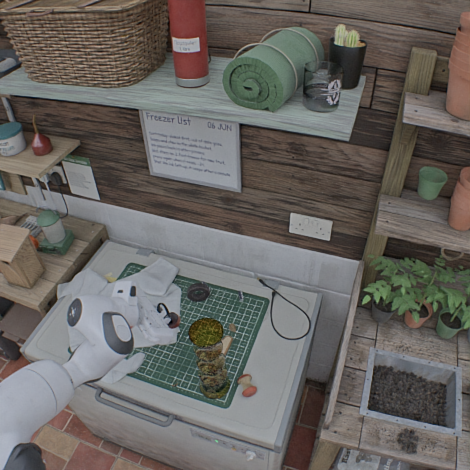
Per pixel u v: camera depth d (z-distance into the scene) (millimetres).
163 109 878
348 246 1430
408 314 1307
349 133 787
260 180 1354
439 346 1284
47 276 1497
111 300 977
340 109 859
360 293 1451
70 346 1308
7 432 575
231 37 1056
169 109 873
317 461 1258
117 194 1615
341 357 1154
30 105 1432
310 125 802
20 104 1444
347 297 1608
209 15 1031
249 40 1048
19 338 1867
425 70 907
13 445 570
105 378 1231
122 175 1532
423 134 1076
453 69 799
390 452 1030
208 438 1240
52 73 942
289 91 822
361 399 1151
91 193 1655
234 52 1084
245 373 1269
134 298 1037
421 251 1347
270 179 1339
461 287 1349
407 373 1273
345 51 869
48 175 1647
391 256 1401
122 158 1474
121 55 878
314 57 912
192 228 1610
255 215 1466
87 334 887
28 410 608
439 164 1119
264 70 781
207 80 940
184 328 1386
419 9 873
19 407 597
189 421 1182
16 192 1802
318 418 1976
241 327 1396
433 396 1213
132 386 1218
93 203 1701
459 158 1087
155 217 1636
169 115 1276
